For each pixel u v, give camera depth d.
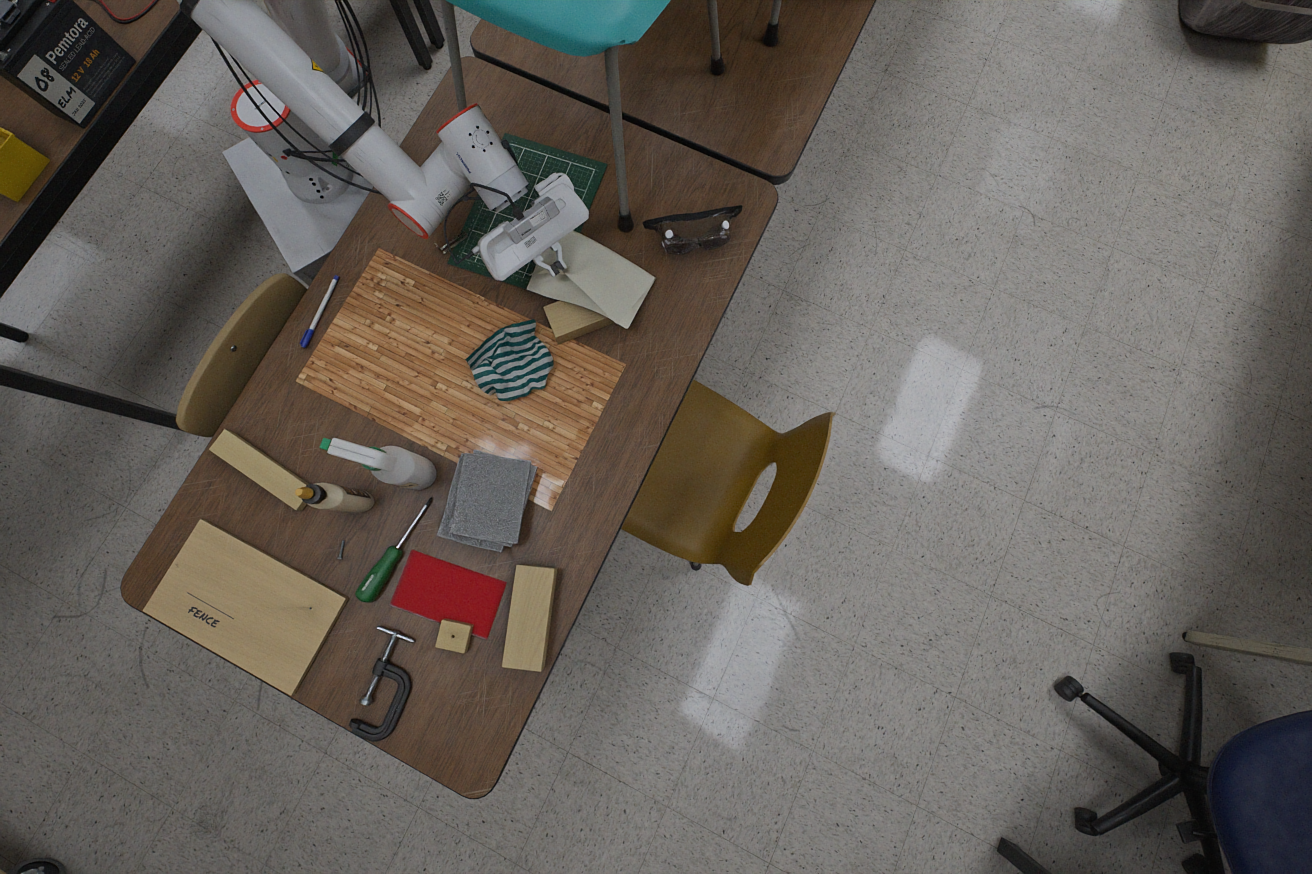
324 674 0.964
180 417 1.014
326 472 1.034
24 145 1.122
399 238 1.126
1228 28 1.906
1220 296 1.865
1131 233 1.913
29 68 1.065
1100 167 1.964
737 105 1.178
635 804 1.584
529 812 1.583
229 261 1.931
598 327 1.075
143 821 1.590
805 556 1.714
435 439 1.043
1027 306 1.866
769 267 1.904
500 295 1.099
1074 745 1.601
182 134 2.033
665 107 1.179
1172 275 1.881
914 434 1.785
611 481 1.025
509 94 1.190
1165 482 1.746
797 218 1.939
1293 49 2.051
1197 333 1.840
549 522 1.011
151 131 2.037
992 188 1.953
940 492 1.747
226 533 1.002
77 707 1.652
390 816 1.585
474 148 0.897
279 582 0.984
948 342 1.844
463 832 1.575
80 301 1.908
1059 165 1.968
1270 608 1.669
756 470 1.333
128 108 1.263
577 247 1.062
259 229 1.954
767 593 1.693
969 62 2.055
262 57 0.805
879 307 1.871
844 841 1.560
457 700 0.954
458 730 0.944
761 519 1.154
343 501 0.917
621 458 1.033
